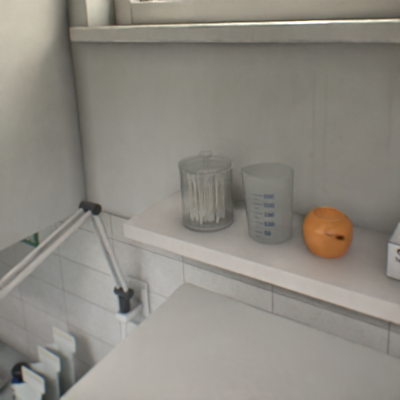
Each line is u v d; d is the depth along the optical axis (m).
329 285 0.505
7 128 0.781
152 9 0.860
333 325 0.689
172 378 0.540
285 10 0.715
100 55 0.856
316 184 0.664
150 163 0.841
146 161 0.846
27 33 0.802
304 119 0.654
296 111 0.658
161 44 0.770
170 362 0.566
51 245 0.698
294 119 0.663
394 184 0.602
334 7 0.672
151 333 0.620
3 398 1.098
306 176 0.671
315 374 0.541
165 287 0.876
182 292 0.712
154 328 0.630
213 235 0.628
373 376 0.535
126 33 0.769
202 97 0.745
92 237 0.970
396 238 0.512
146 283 0.899
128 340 0.607
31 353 1.217
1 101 0.767
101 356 1.041
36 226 0.851
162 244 0.638
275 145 0.689
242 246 0.595
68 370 1.000
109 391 0.524
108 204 0.930
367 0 0.645
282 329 0.621
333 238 0.545
